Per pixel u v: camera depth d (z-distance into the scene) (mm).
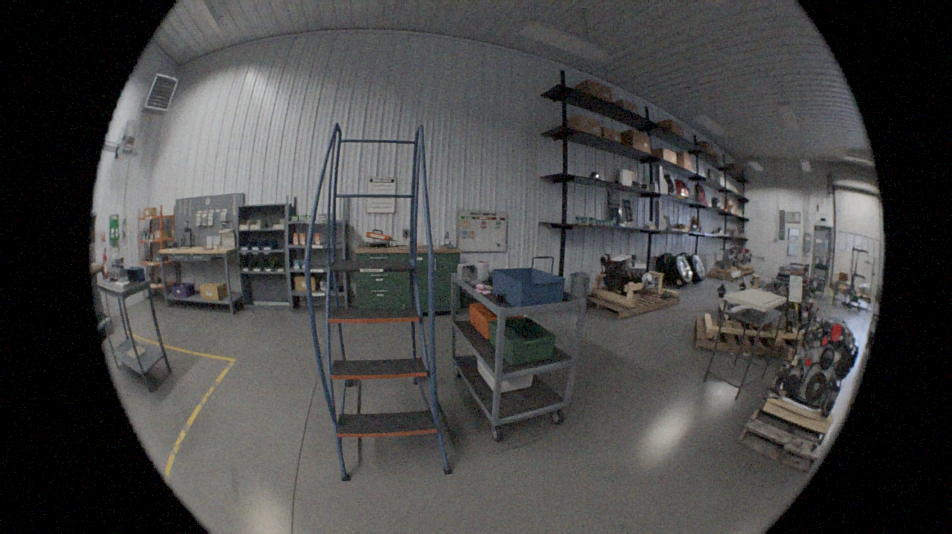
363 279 3398
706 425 1280
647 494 877
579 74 4945
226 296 2899
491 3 3048
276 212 3368
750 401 1323
